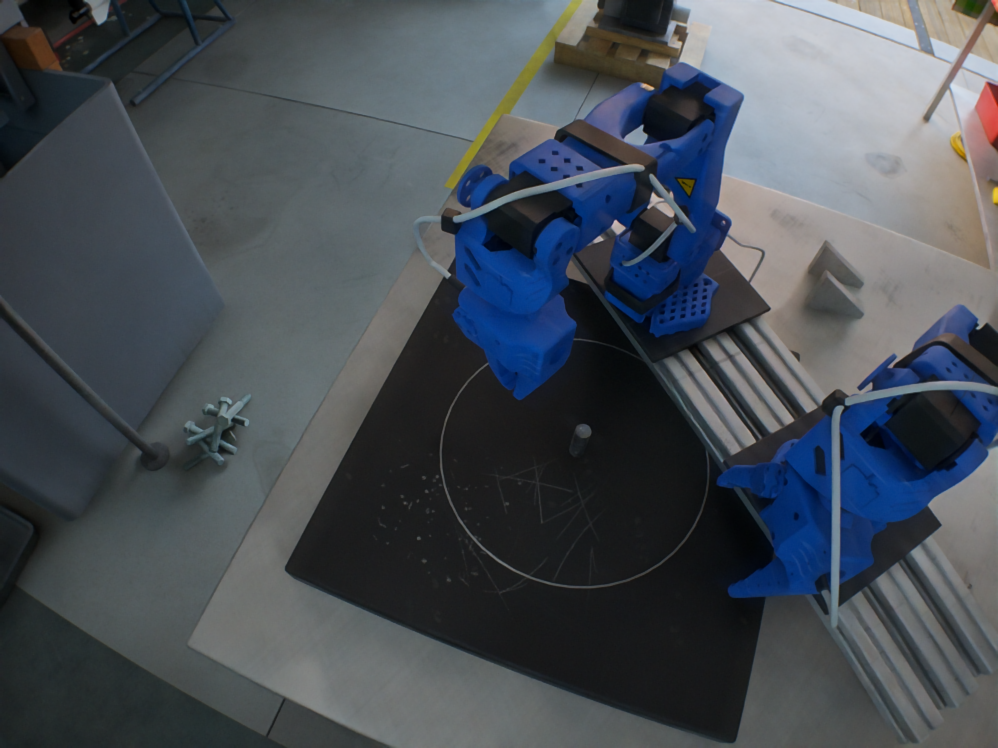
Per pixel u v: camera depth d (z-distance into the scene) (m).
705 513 0.499
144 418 1.501
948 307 0.672
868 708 0.440
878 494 0.259
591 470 0.517
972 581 0.492
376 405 0.544
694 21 2.694
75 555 1.302
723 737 0.407
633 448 0.529
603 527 0.491
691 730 0.412
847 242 0.719
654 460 0.524
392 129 2.142
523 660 0.435
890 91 2.493
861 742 0.426
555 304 0.348
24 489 1.111
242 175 1.999
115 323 1.242
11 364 1.000
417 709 0.440
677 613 0.455
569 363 0.573
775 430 0.508
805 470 0.288
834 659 0.462
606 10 2.291
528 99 2.265
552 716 0.440
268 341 1.639
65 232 1.033
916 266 0.705
